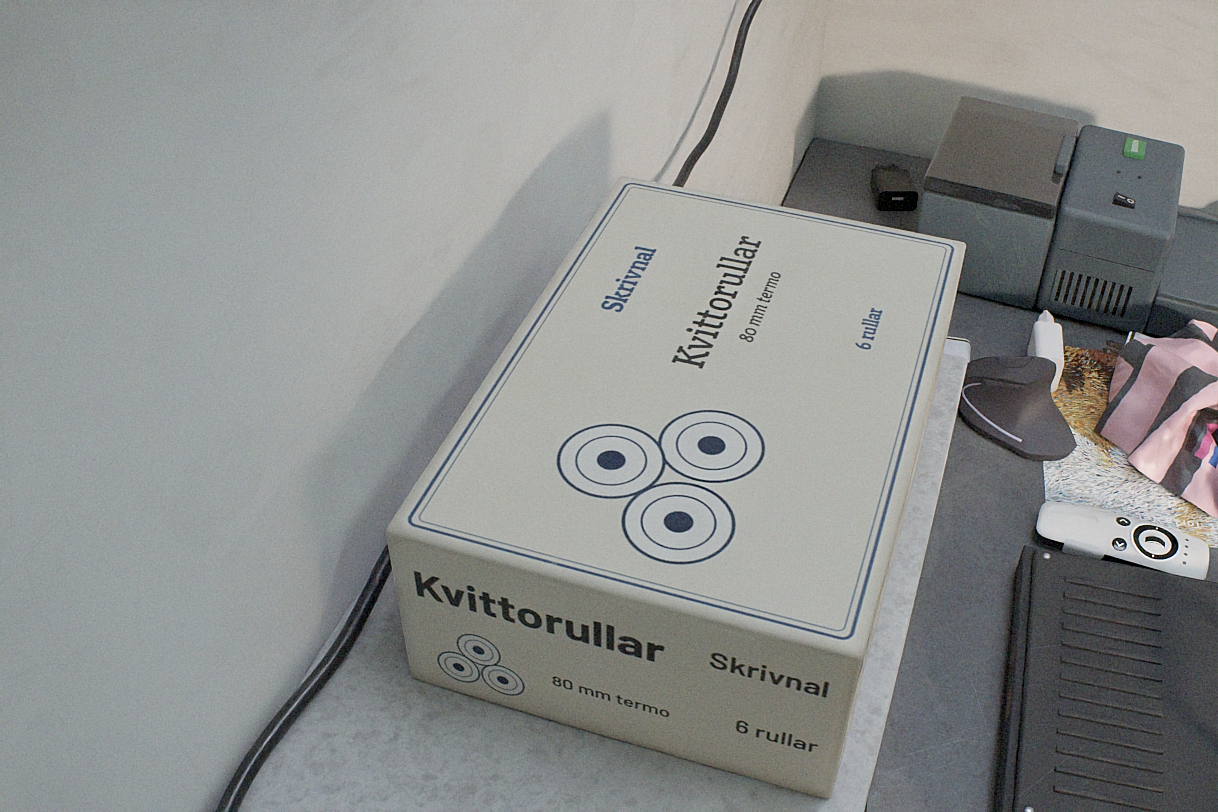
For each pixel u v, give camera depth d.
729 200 0.591
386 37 0.444
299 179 0.410
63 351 0.316
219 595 0.419
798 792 0.453
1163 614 0.882
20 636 0.322
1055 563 0.919
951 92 1.385
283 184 0.401
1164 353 1.044
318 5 0.396
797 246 0.564
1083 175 1.169
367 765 0.459
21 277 0.295
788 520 0.439
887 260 0.556
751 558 0.426
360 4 0.421
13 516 0.311
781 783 0.452
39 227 0.297
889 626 0.510
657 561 0.424
